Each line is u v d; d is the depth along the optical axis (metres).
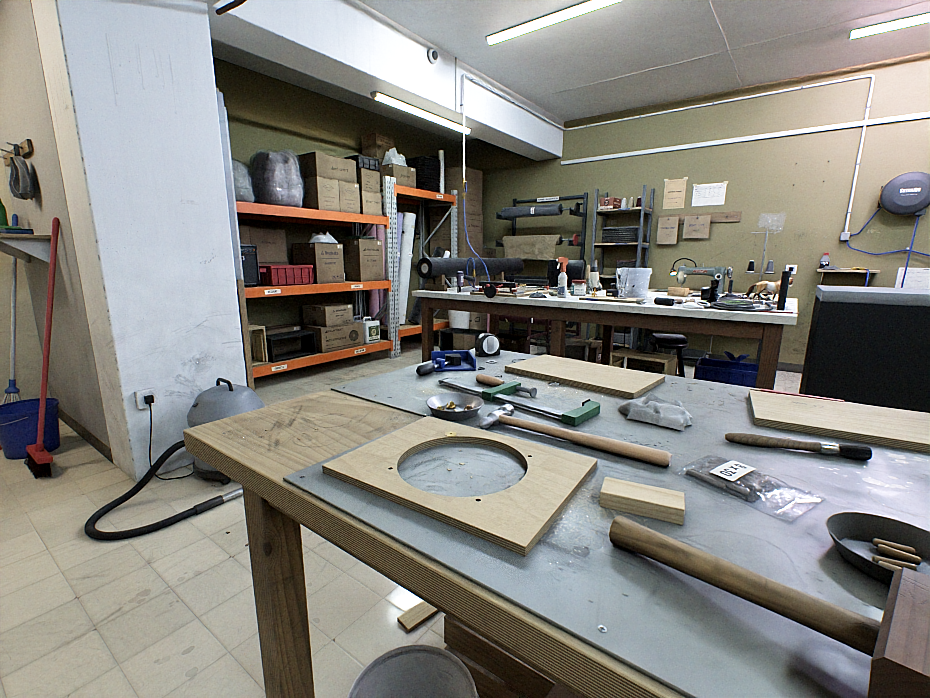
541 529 0.460
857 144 3.769
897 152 3.634
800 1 2.778
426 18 2.996
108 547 1.672
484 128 4.152
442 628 1.314
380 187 4.672
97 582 1.493
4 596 1.430
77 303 2.243
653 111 4.658
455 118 3.858
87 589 1.461
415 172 4.795
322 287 3.983
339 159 4.044
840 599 0.380
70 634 1.287
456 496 0.540
